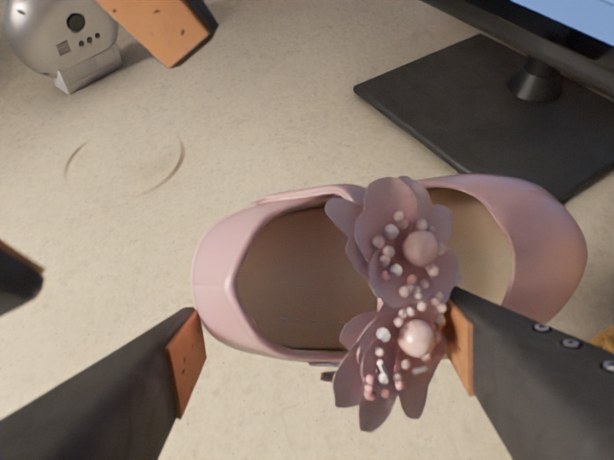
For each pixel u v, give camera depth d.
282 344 0.123
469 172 0.327
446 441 0.219
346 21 0.511
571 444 0.056
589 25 0.246
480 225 0.148
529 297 0.128
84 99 0.433
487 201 0.130
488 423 0.223
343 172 0.348
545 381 0.065
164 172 0.358
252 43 0.488
